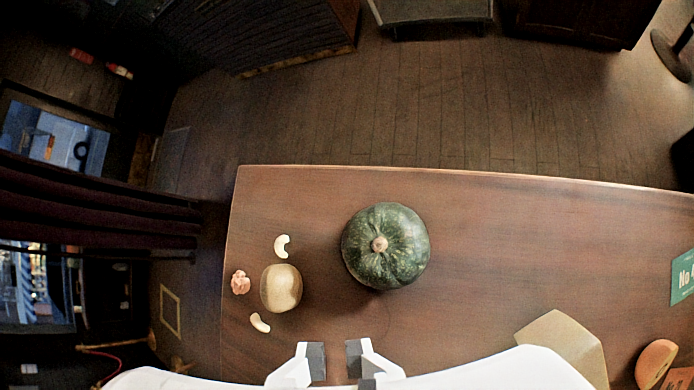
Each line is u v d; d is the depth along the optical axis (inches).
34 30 23.85
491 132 39.85
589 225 5.75
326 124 54.66
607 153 29.13
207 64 80.20
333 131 53.56
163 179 84.46
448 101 44.06
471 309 7.07
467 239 7.56
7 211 18.22
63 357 38.70
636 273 4.44
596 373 2.65
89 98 57.55
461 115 42.64
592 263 5.48
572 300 5.58
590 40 28.11
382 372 3.66
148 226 49.98
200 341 62.31
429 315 7.60
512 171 37.38
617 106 28.14
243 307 10.93
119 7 40.62
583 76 32.08
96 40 51.55
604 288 5.06
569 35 30.20
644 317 3.79
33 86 32.56
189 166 76.48
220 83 77.85
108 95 65.22
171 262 73.77
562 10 25.73
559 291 5.88
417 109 46.46
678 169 18.69
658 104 22.05
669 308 3.09
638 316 3.98
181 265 70.59
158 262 78.41
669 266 3.54
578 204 6.04
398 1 45.00
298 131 57.67
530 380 2.36
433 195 8.28
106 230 44.26
